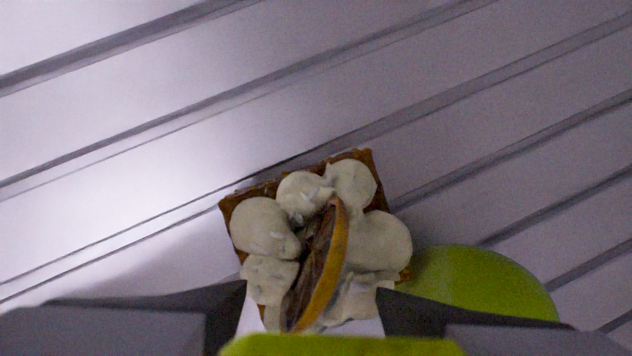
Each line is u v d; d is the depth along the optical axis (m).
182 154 0.190
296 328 0.096
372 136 0.219
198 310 0.074
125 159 0.186
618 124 0.233
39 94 0.178
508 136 0.221
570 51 0.226
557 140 0.226
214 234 0.195
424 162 0.213
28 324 0.059
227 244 0.197
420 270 0.170
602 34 0.241
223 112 0.193
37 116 0.178
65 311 0.065
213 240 0.196
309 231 0.140
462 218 0.219
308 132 0.201
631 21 0.244
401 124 0.222
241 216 0.129
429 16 0.218
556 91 0.224
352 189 0.127
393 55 0.206
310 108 0.200
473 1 0.225
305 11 0.197
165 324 0.063
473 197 0.219
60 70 0.190
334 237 0.097
